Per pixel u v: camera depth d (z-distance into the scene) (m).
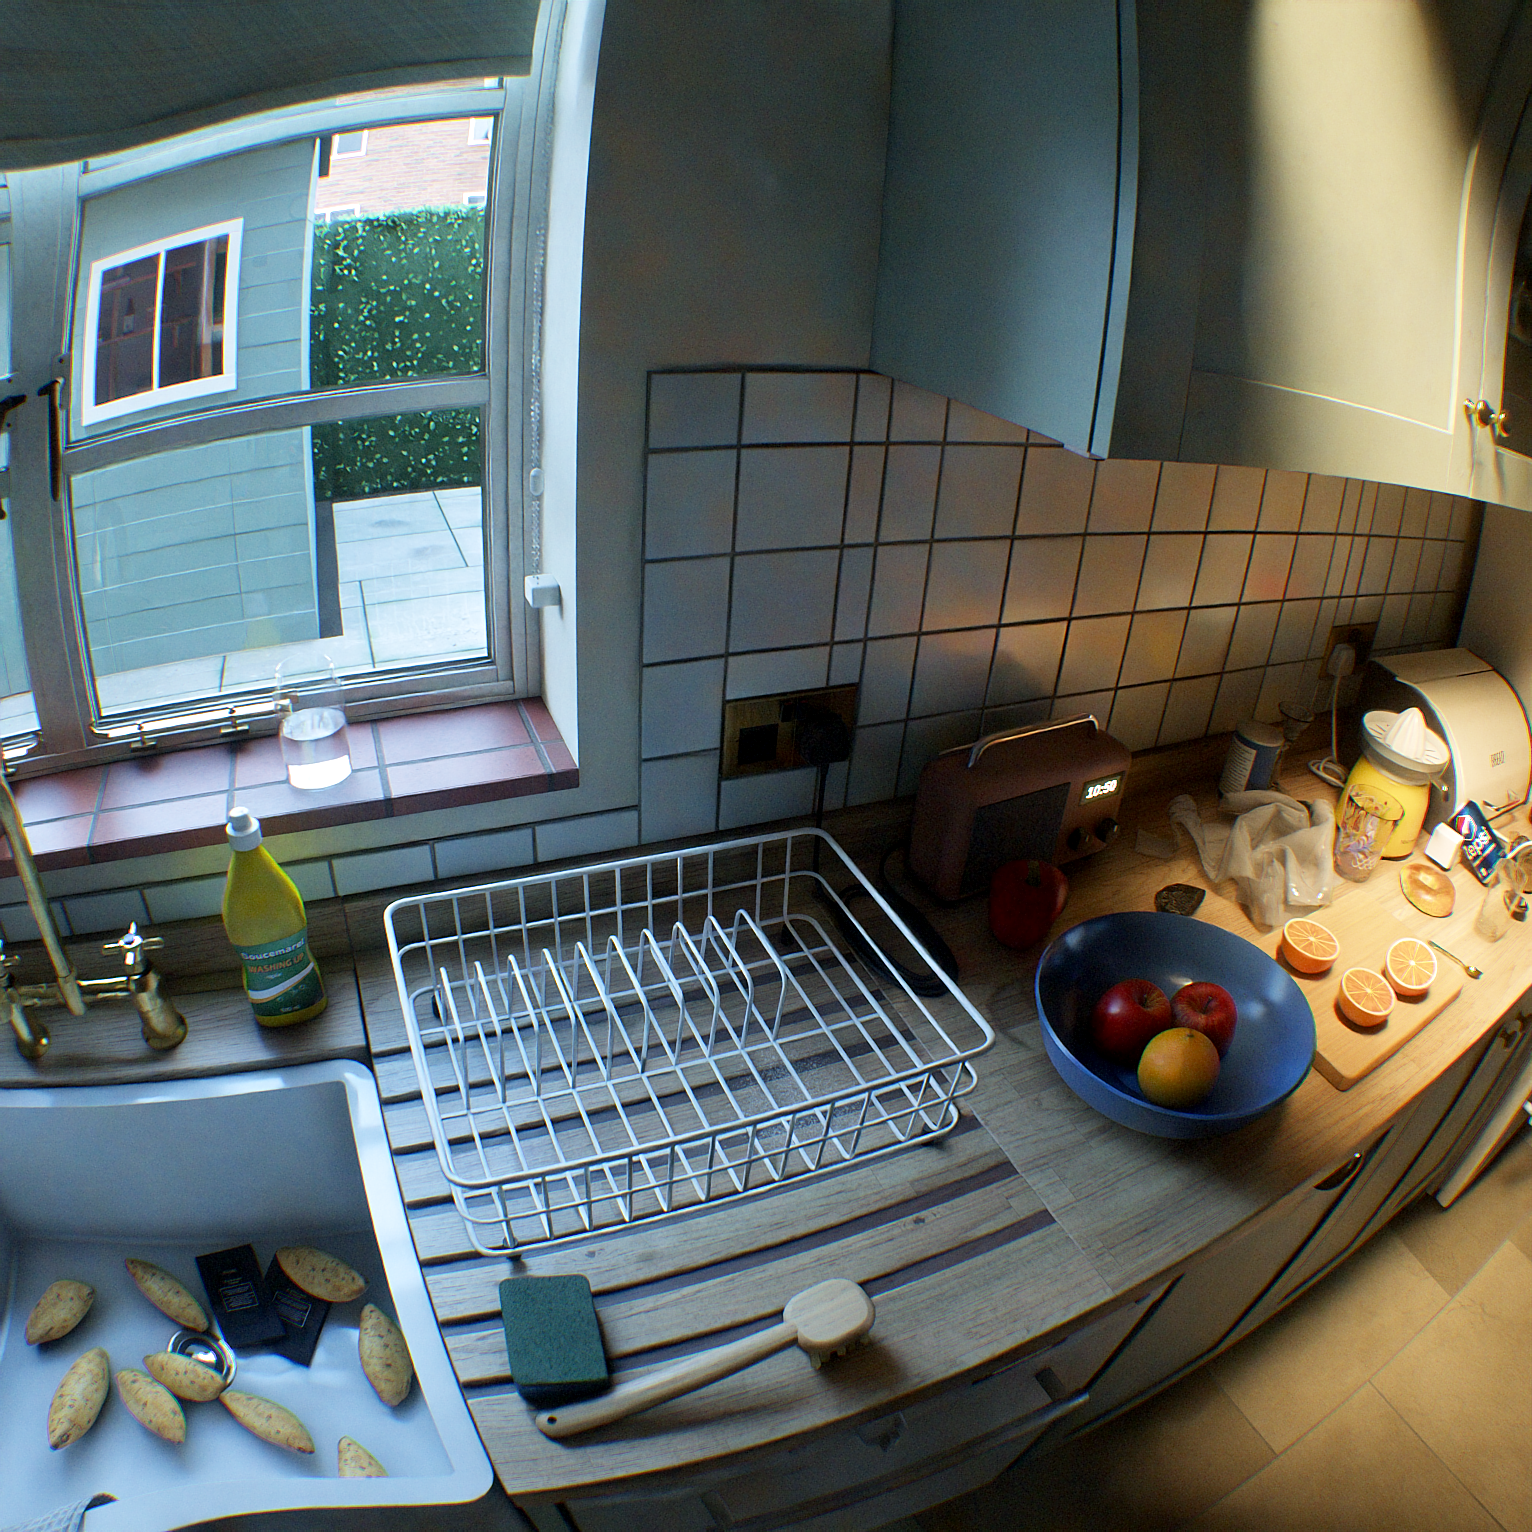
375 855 0.941
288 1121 0.833
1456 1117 1.250
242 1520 0.427
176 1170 0.806
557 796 1.002
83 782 0.900
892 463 0.956
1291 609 1.308
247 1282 0.815
